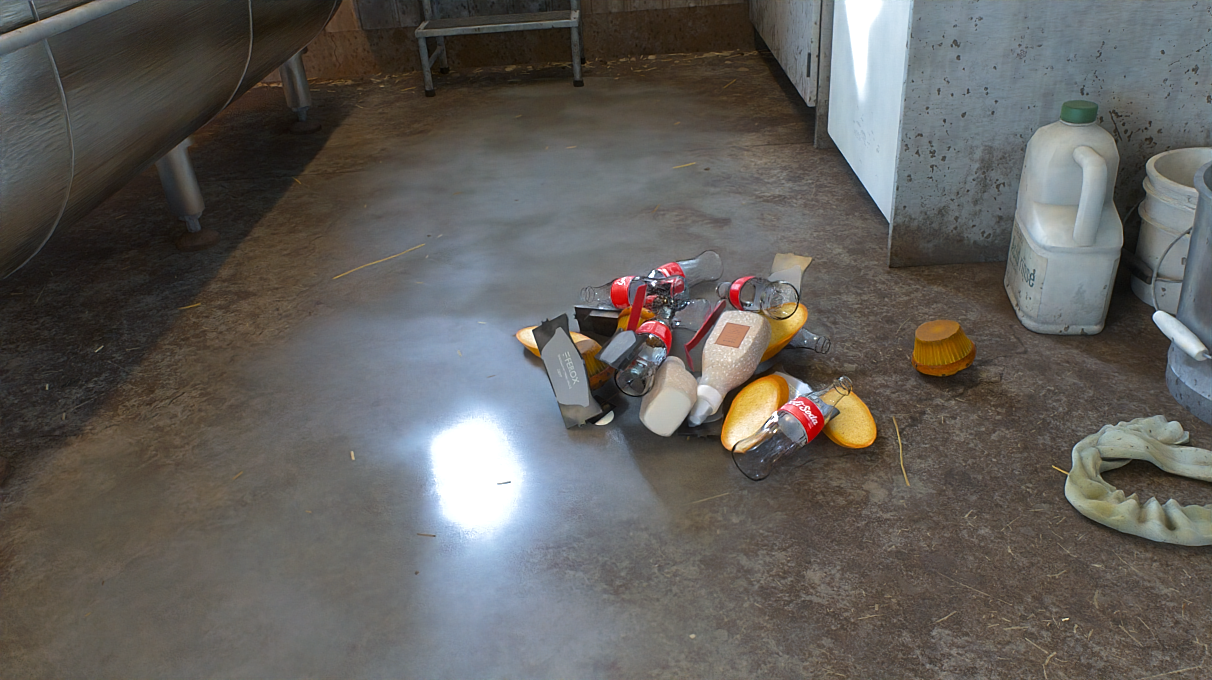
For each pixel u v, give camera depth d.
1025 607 0.876
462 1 2.855
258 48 1.674
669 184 1.919
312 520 1.058
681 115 2.342
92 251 1.816
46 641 0.923
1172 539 0.926
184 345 1.449
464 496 1.077
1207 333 1.065
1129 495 1.001
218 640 0.909
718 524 1.006
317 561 0.998
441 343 1.398
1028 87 1.367
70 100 1.065
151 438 1.228
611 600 0.919
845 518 1.000
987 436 1.108
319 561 0.997
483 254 1.674
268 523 1.058
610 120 2.345
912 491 1.031
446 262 1.655
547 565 0.969
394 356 1.373
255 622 0.926
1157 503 0.944
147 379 1.364
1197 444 1.068
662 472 1.090
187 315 1.541
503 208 1.865
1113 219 1.248
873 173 1.631
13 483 1.161
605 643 0.872
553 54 2.934
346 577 0.973
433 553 0.996
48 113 1.027
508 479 1.099
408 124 2.440
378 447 1.174
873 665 0.830
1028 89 1.369
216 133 2.491
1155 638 0.834
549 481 1.090
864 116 1.671
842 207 1.751
